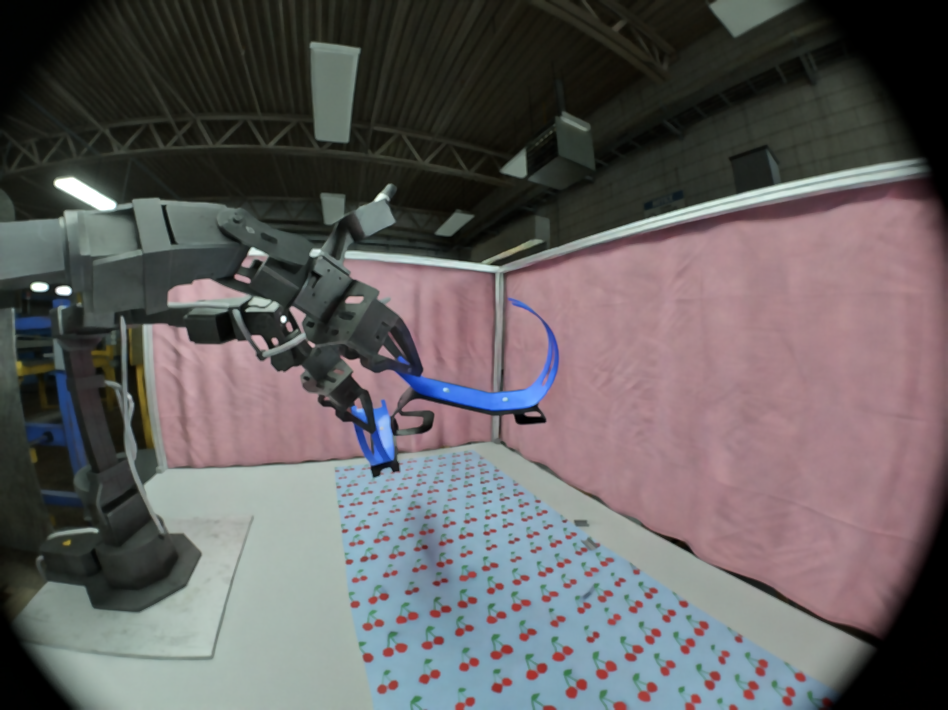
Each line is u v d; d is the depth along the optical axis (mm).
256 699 191
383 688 236
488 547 514
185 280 162
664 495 506
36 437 759
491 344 1084
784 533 294
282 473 769
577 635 305
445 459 940
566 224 4571
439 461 923
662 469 515
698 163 2395
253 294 216
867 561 165
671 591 349
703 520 420
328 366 382
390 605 369
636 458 577
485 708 215
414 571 446
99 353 2939
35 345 3881
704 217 408
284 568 417
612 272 638
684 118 2398
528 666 267
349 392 368
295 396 844
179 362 687
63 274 87
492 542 529
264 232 185
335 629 315
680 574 380
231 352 755
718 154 2162
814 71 1012
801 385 298
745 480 361
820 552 231
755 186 1254
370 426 414
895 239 156
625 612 329
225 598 317
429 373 1009
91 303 116
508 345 1071
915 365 147
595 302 690
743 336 374
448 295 1013
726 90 1687
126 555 266
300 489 694
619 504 600
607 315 660
